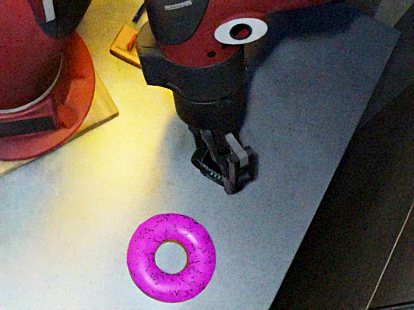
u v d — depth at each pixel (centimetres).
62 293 89.4
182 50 69.6
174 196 92.8
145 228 88.2
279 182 93.2
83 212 92.4
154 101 96.7
